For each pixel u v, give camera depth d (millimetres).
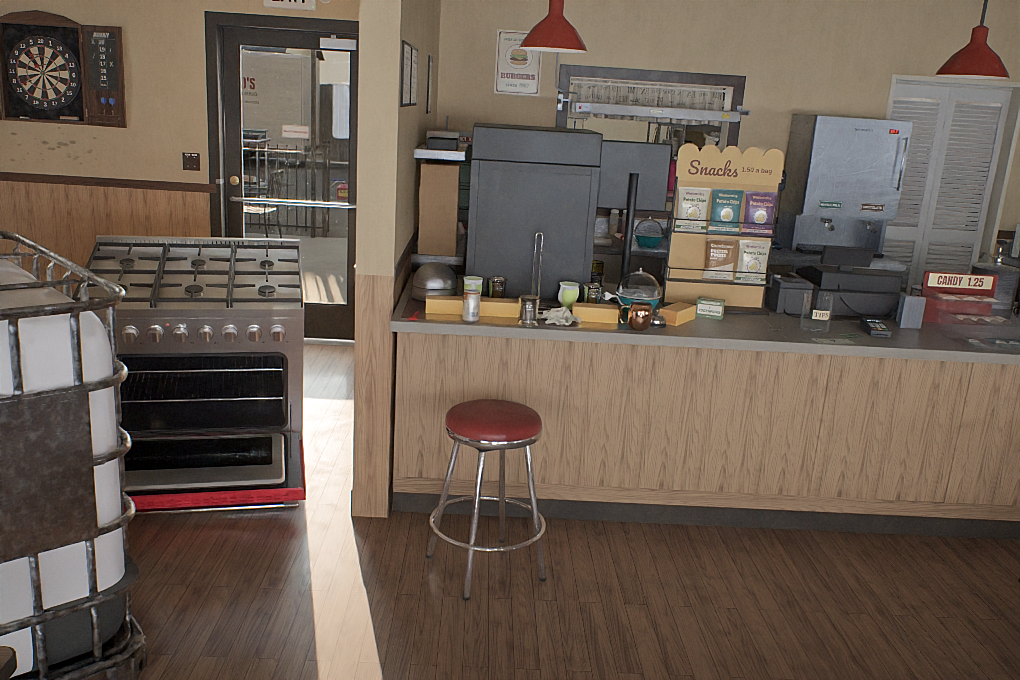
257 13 5667
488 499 3572
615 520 3874
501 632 3018
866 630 3165
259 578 3255
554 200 3659
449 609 3134
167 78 5761
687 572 3485
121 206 5975
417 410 3707
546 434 3739
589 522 3850
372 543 3556
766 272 3857
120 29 5551
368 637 2945
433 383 3676
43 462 2293
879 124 5446
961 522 3910
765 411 3739
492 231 3688
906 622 3232
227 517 3694
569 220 3682
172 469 3726
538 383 3686
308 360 5871
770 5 5716
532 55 5766
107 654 2584
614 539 3713
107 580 2536
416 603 3158
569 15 5708
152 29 5680
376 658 2839
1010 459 3821
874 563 3648
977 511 3876
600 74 5793
